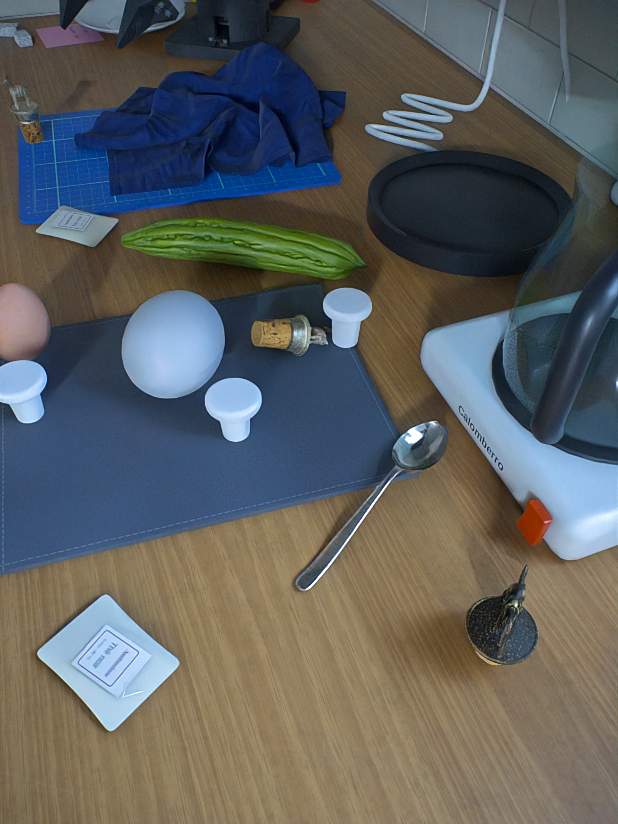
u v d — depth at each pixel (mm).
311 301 532
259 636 349
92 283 550
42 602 360
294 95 726
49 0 977
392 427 443
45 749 311
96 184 651
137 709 323
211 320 434
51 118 747
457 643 348
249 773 305
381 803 298
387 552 384
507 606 305
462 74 861
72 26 953
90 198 633
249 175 668
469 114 780
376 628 353
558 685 335
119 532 385
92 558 378
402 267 573
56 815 293
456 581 373
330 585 370
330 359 487
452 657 343
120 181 651
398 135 741
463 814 296
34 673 334
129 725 318
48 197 633
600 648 348
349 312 466
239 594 365
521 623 328
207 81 750
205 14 869
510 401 412
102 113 730
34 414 436
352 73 857
